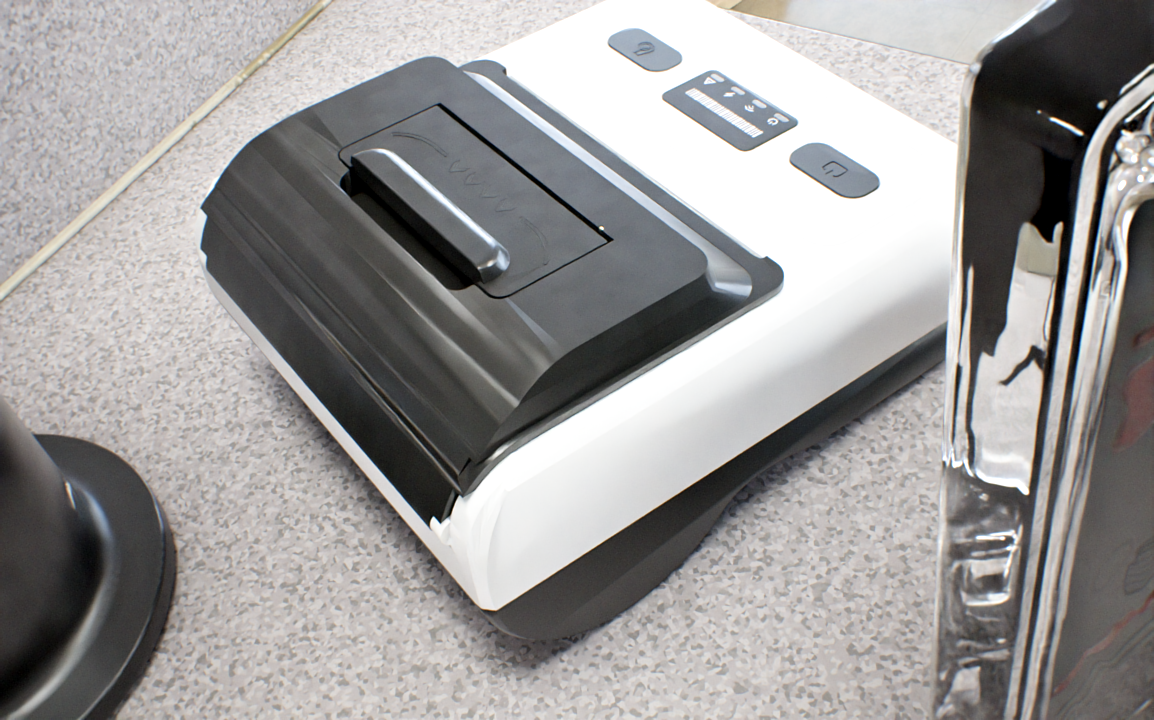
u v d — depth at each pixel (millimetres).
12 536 243
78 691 256
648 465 231
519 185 248
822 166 262
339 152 260
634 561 245
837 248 245
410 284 234
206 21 376
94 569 269
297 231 253
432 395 222
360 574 272
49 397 321
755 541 260
